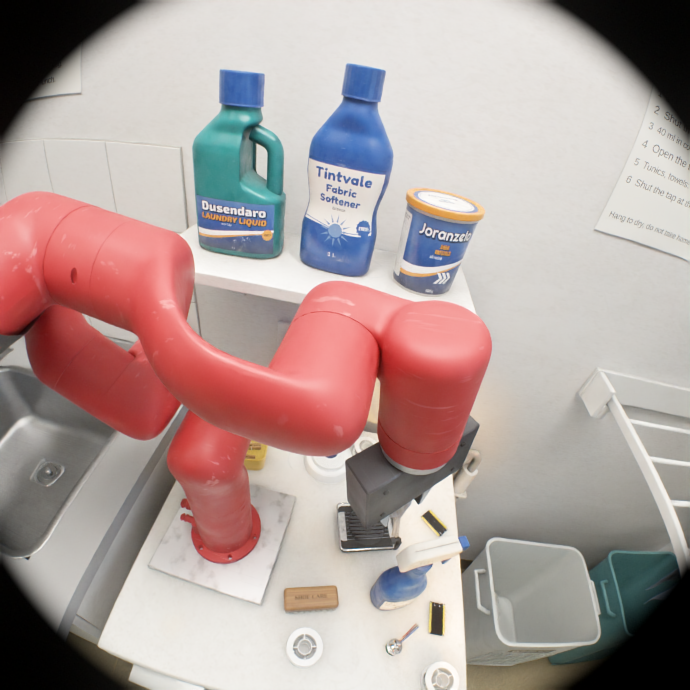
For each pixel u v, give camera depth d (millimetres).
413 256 485
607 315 643
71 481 742
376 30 431
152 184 595
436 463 293
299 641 517
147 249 229
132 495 613
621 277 593
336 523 683
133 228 238
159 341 204
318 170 443
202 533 548
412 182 553
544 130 477
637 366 703
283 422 202
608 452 880
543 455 916
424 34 427
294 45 454
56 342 344
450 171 535
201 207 481
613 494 994
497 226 576
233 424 215
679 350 663
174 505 657
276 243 521
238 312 757
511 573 1184
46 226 222
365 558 638
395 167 542
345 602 574
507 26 403
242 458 450
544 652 909
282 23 437
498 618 1219
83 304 237
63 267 224
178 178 584
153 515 718
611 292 614
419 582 506
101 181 600
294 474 753
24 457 756
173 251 236
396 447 290
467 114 482
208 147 429
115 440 676
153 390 395
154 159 567
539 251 591
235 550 591
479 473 997
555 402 796
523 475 980
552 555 1081
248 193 463
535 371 749
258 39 452
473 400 252
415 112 491
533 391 784
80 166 585
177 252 242
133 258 225
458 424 261
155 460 685
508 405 820
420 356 218
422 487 373
